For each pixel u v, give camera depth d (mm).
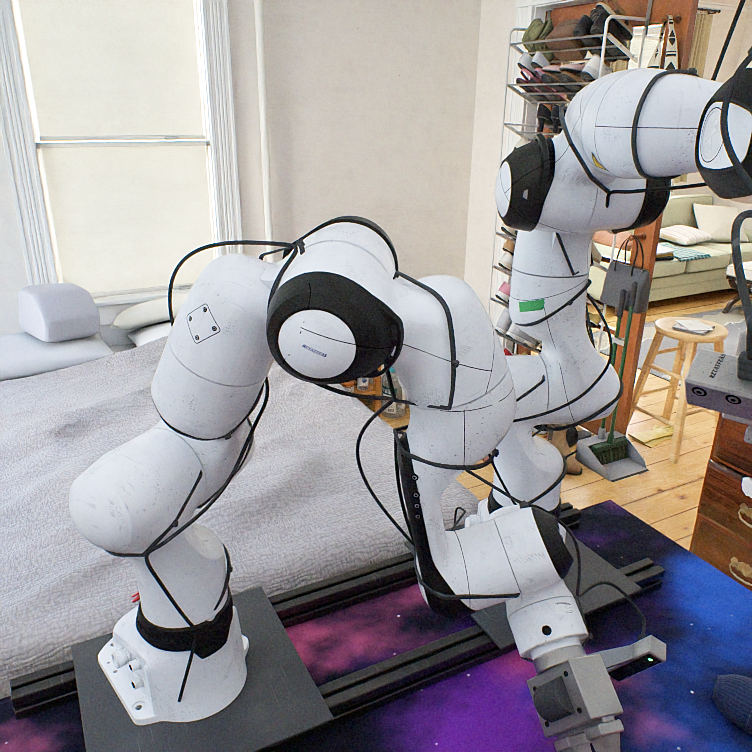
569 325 979
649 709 969
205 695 887
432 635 1098
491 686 1003
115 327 3257
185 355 672
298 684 944
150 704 896
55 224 3100
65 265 3178
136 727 876
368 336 581
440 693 990
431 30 3610
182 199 3323
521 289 980
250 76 3261
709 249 5965
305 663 1040
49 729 925
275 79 3320
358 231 669
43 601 1585
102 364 2917
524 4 3366
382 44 3511
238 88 3254
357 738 918
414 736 923
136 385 2749
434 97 3749
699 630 1116
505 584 783
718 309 5812
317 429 2459
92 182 3113
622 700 983
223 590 876
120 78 3022
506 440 1049
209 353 661
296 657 990
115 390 2727
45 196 3066
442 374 641
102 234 3207
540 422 1047
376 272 627
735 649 1078
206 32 3088
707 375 381
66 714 948
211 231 3442
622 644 1085
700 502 2274
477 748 907
